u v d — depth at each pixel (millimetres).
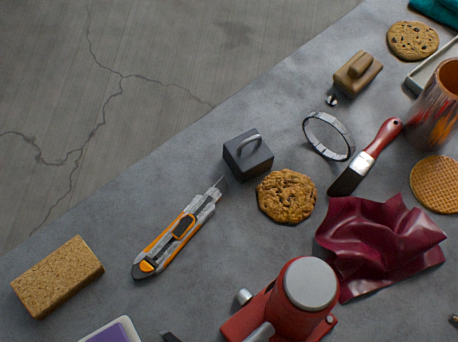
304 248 838
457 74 846
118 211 856
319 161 904
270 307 720
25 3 2183
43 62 2066
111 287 805
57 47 2098
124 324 739
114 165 1891
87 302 795
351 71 923
